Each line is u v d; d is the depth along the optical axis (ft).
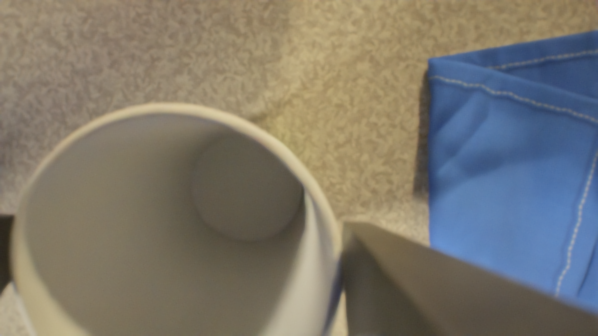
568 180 0.658
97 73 0.676
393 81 0.662
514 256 0.652
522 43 0.642
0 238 0.333
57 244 0.382
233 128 0.318
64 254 0.392
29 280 0.351
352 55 0.659
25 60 0.678
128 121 0.325
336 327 0.720
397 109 0.667
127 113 0.319
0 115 0.691
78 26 0.668
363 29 0.653
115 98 0.681
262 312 0.476
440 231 0.641
